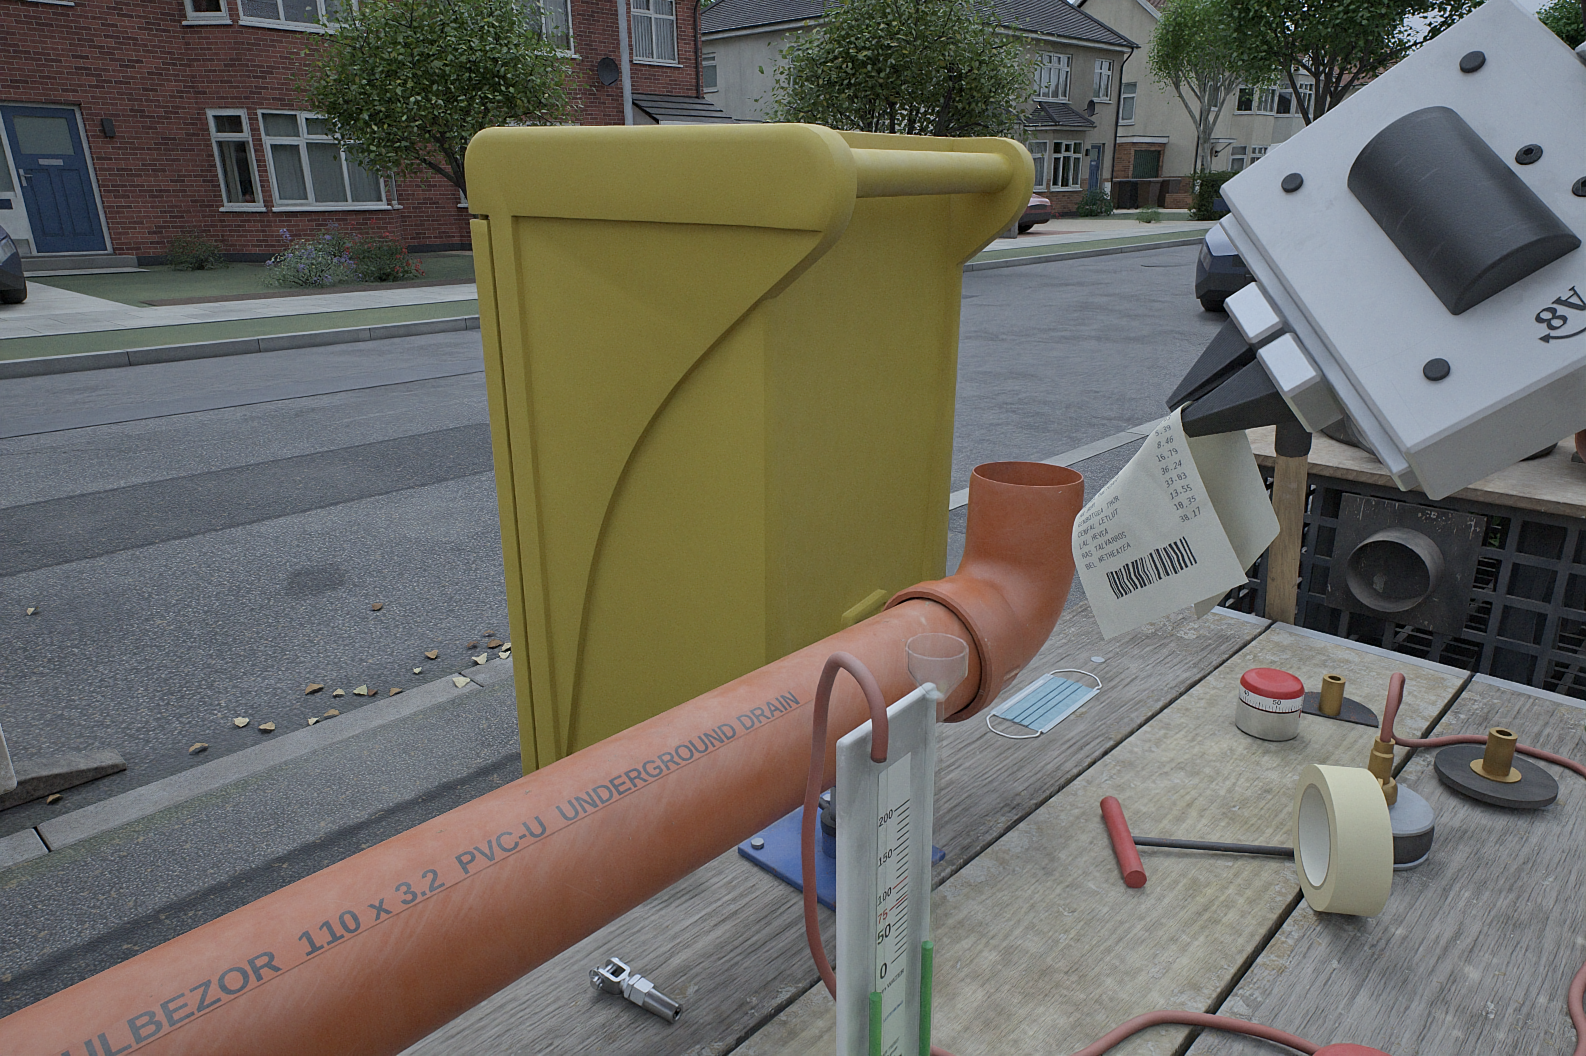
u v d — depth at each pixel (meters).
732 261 1.507
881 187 1.565
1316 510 1.587
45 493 4.409
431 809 2.163
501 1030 0.739
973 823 0.966
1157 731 1.123
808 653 0.841
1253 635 1.357
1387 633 1.562
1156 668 1.267
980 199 2.036
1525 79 0.292
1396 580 1.530
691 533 1.717
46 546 3.770
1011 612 0.957
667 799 0.683
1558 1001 0.762
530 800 0.646
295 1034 0.519
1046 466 1.057
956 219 2.072
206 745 2.417
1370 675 1.246
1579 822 0.967
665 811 0.679
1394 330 0.291
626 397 1.683
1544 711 1.163
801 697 0.786
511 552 1.909
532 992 0.773
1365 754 1.078
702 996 0.766
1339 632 1.608
